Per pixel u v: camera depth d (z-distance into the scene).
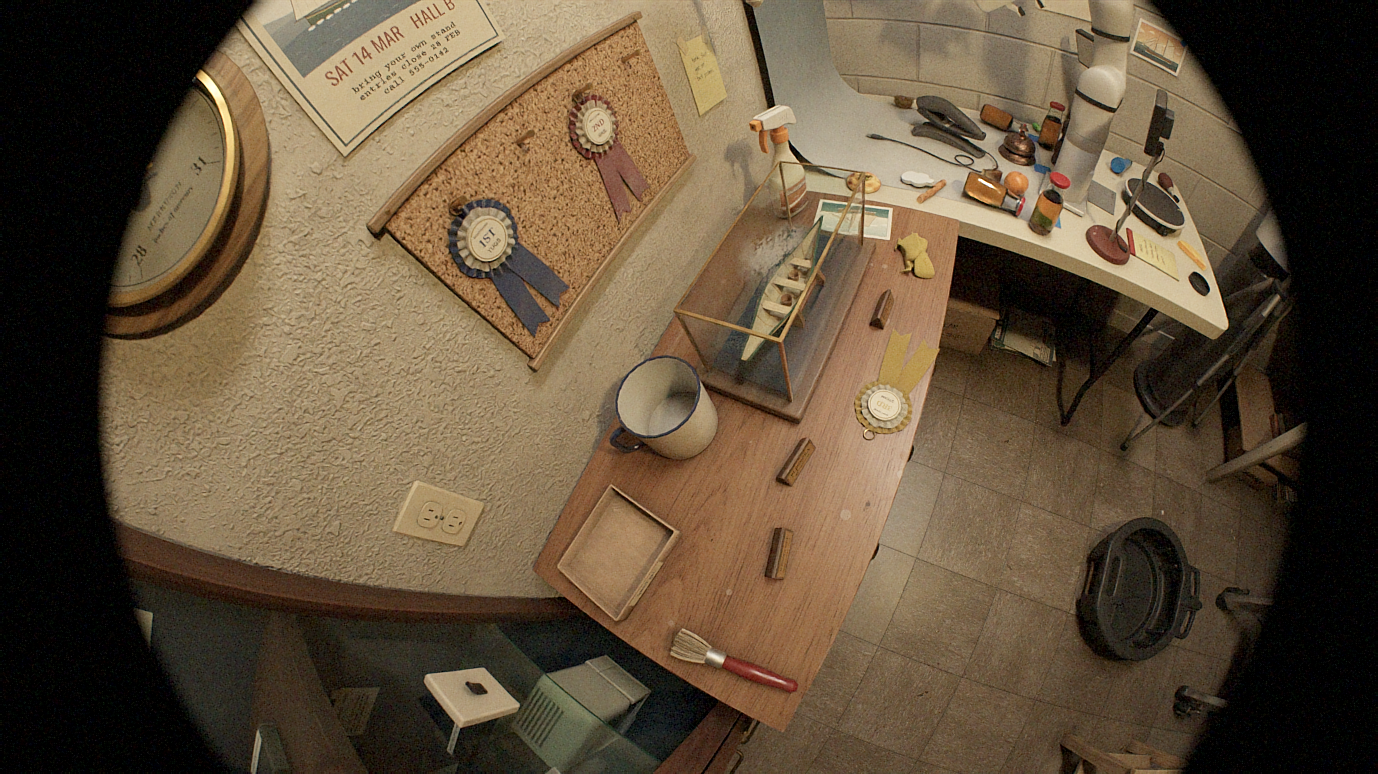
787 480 0.487
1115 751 0.499
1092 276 0.542
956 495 1.096
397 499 0.339
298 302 0.204
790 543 0.463
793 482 0.497
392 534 0.339
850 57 0.879
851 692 0.941
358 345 0.265
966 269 1.158
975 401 1.196
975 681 0.830
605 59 0.349
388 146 0.220
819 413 0.528
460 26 0.207
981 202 0.658
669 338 0.660
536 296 0.419
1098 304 1.071
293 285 0.196
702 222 0.678
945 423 1.203
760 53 0.616
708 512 0.515
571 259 0.444
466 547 0.442
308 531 0.248
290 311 0.200
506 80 0.280
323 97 0.150
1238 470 0.546
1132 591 0.724
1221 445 0.708
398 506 0.342
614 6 0.324
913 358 0.517
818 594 0.430
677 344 0.649
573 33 0.306
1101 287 1.013
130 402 0.084
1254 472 0.533
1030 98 0.670
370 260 0.250
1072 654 0.738
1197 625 0.533
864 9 0.707
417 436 0.347
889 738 0.837
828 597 0.425
